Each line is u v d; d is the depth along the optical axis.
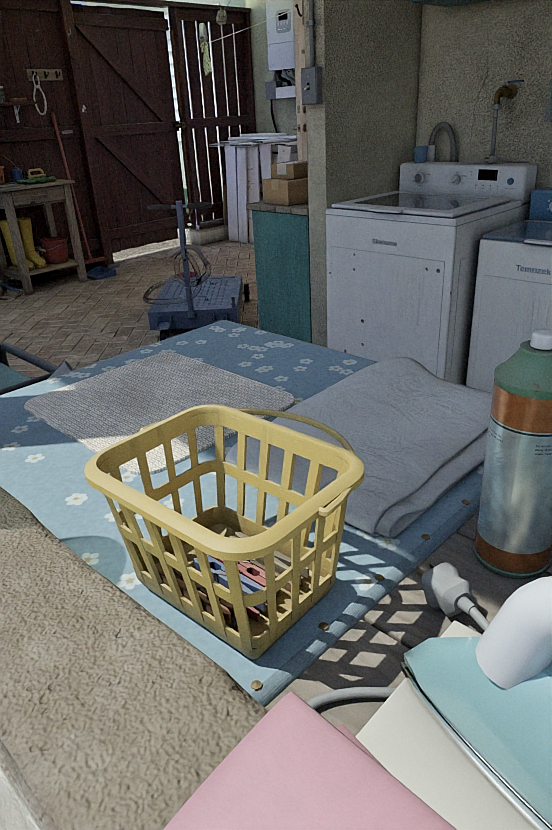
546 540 0.522
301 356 1.011
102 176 5.561
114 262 5.828
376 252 2.279
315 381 0.917
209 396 0.877
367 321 2.423
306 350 1.035
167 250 6.214
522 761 0.340
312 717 0.279
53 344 3.788
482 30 2.386
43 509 0.650
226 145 6.133
